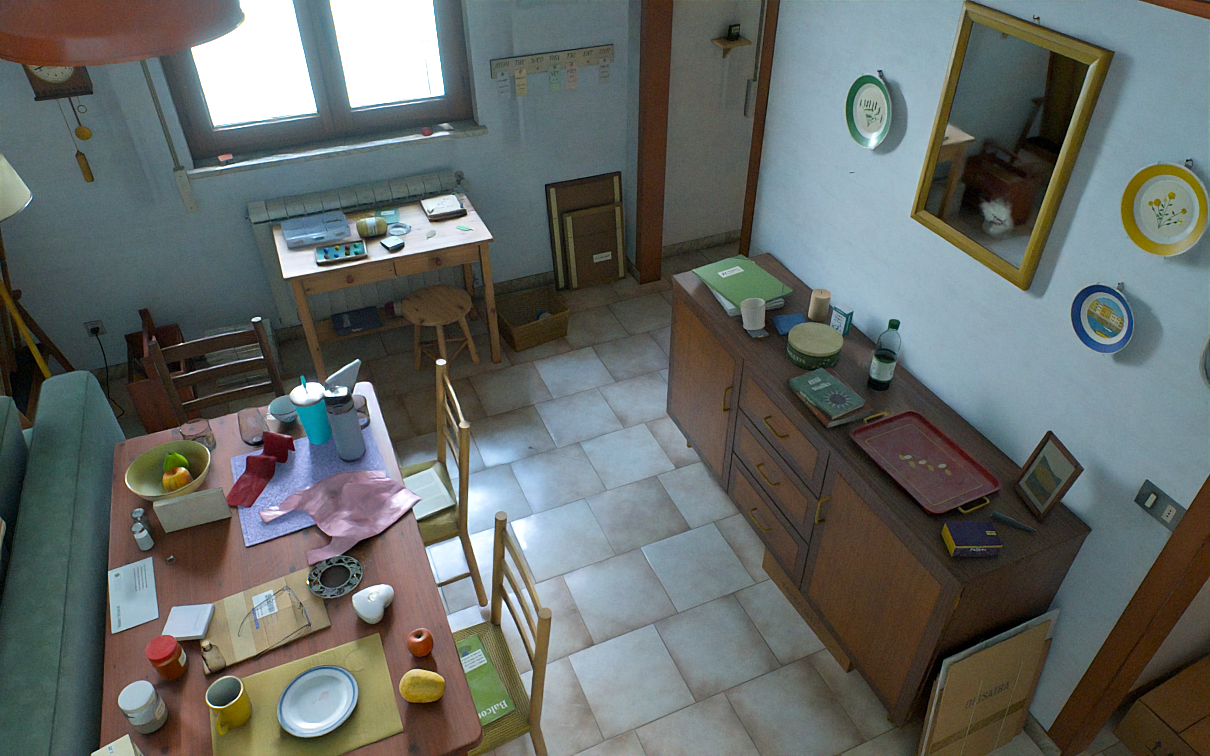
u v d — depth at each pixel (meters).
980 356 2.444
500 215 4.395
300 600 2.138
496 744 2.167
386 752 1.829
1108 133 1.900
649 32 3.913
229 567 2.226
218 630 2.066
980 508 2.257
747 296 3.012
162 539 2.300
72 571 2.186
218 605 2.124
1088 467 2.184
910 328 2.697
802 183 3.051
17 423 2.589
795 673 2.816
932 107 2.379
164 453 2.500
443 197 3.960
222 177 3.726
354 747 1.835
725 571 3.149
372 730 1.866
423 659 2.010
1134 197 1.864
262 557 2.253
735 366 2.907
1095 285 2.004
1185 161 1.753
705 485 3.503
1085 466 2.192
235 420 2.693
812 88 2.864
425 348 3.953
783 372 2.725
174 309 3.981
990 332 2.385
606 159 4.463
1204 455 1.874
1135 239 1.880
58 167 3.436
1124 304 1.949
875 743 2.625
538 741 2.252
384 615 2.108
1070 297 2.106
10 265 3.573
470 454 3.647
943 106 2.315
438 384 2.765
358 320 4.098
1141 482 2.045
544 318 4.190
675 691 2.761
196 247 3.856
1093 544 2.230
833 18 2.678
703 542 3.259
